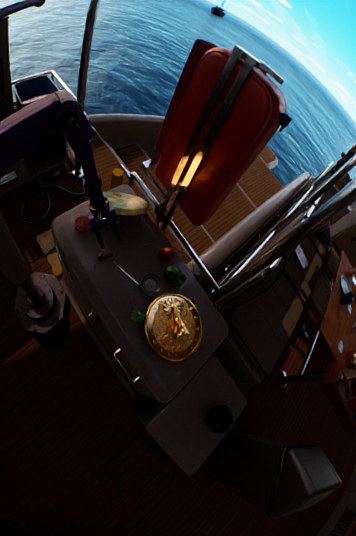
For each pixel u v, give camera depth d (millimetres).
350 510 1213
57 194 1501
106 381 1213
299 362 1862
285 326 1301
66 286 1302
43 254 1313
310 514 1267
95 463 992
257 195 3834
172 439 914
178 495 1075
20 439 858
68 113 310
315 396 1804
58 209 1465
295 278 1516
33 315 1067
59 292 1235
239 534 1042
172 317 845
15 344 1052
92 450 1019
